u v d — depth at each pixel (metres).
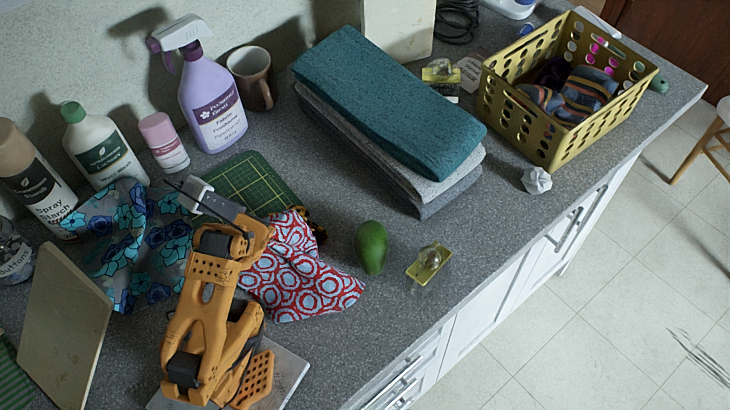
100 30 0.818
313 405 0.754
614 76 0.999
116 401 0.762
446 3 1.128
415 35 1.055
